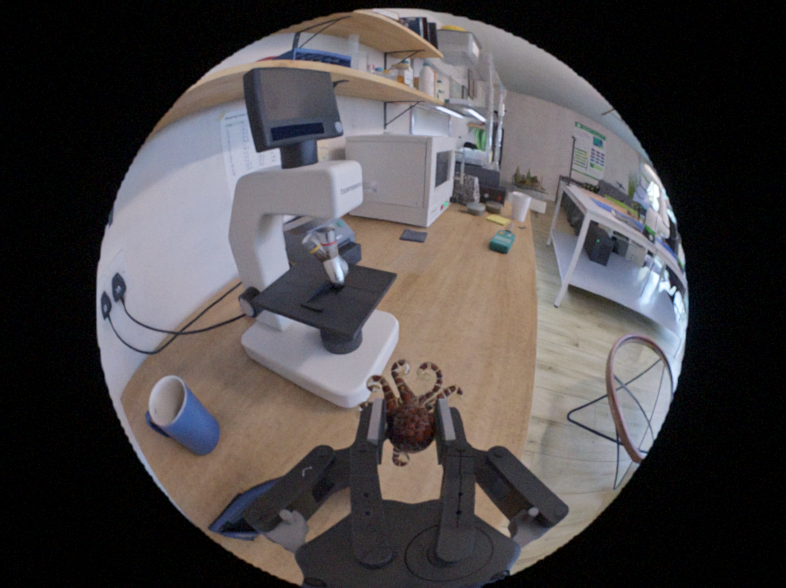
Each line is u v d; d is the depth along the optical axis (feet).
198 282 1.615
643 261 6.621
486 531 0.198
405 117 3.791
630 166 9.338
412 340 1.406
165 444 0.734
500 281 1.877
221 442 0.859
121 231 0.772
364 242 2.373
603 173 11.491
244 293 1.050
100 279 0.561
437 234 2.540
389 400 0.520
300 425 0.991
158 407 0.684
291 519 0.218
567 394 3.603
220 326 1.459
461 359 1.295
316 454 0.333
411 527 0.220
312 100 0.613
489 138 3.418
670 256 3.007
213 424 0.855
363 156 2.408
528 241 2.530
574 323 5.035
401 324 1.506
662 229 2.696
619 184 10.009
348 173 0.693
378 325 1.285
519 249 2.350
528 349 1.331
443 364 1.273
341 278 0.928
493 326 1.487
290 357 1.109
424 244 2.345
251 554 0.416
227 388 1.099
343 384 1.008
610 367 2.385
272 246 1.024
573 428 3.063
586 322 5.047
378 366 1.119
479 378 1.196
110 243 0.663
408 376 1.217
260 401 1.066
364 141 2.302
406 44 2.012
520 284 1.852
